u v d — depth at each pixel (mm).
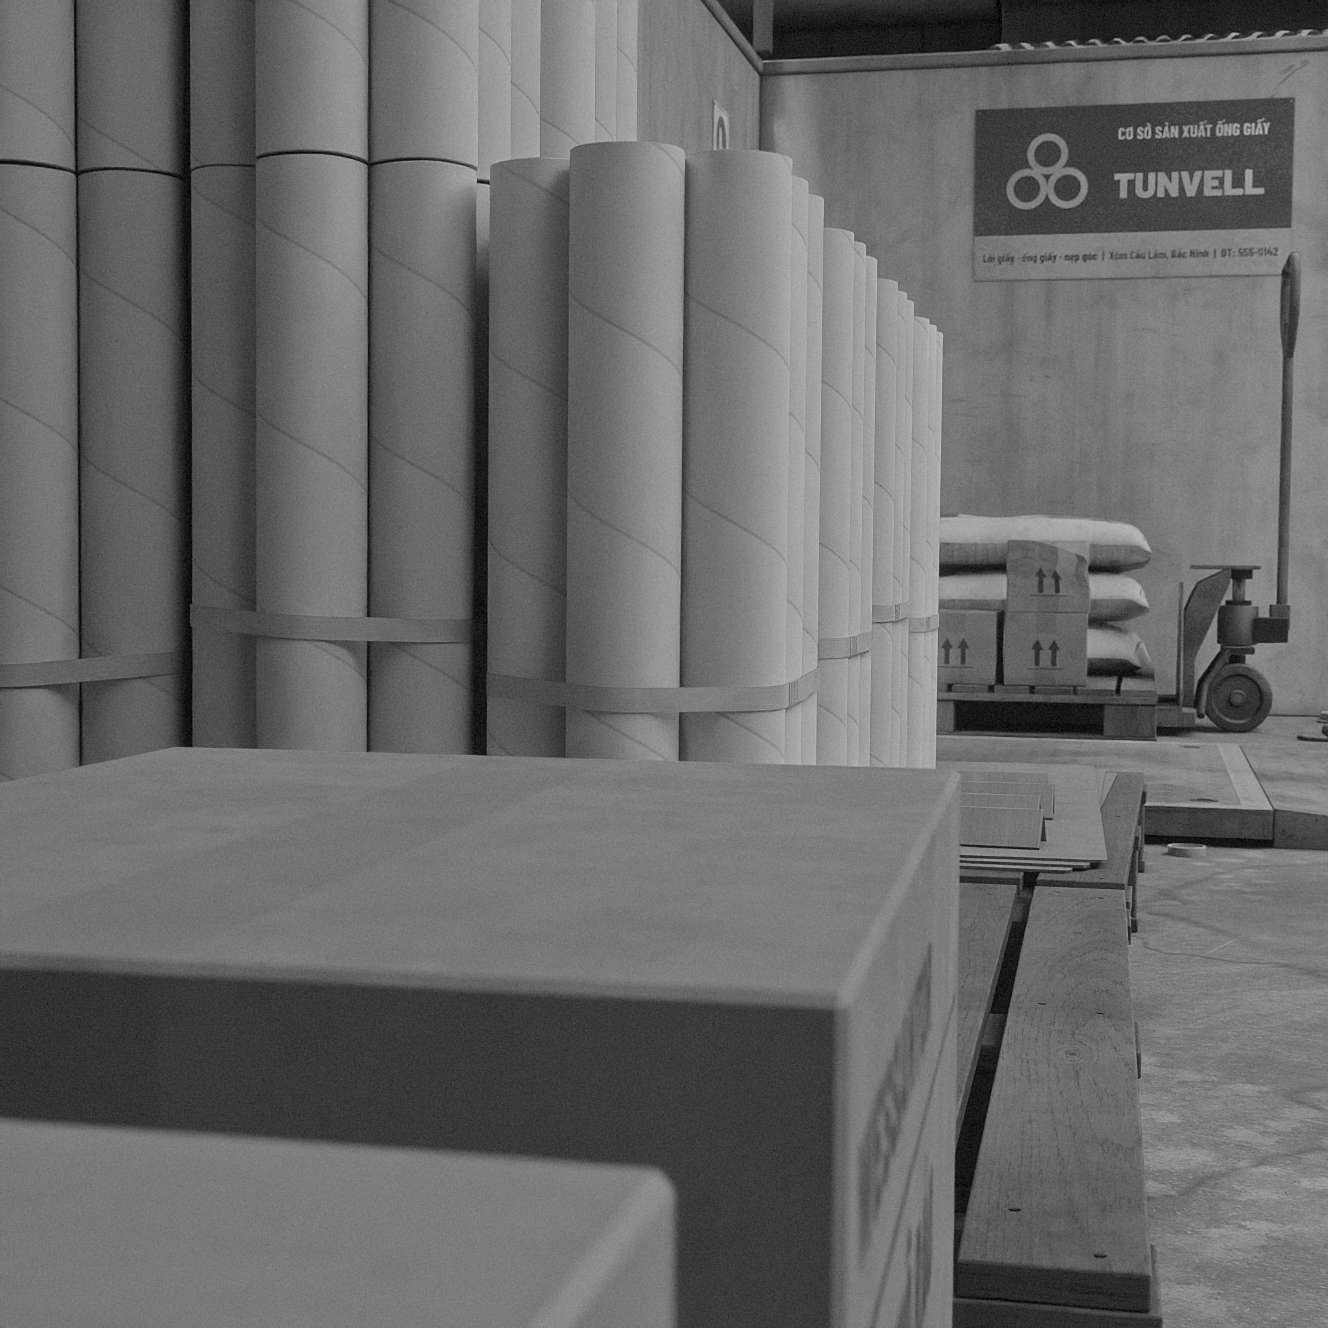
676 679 1048
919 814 615
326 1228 233
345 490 1071
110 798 636
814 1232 362
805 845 546
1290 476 5503
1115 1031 1391
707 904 452
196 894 459
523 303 1061
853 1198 373
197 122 1101
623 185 1018
